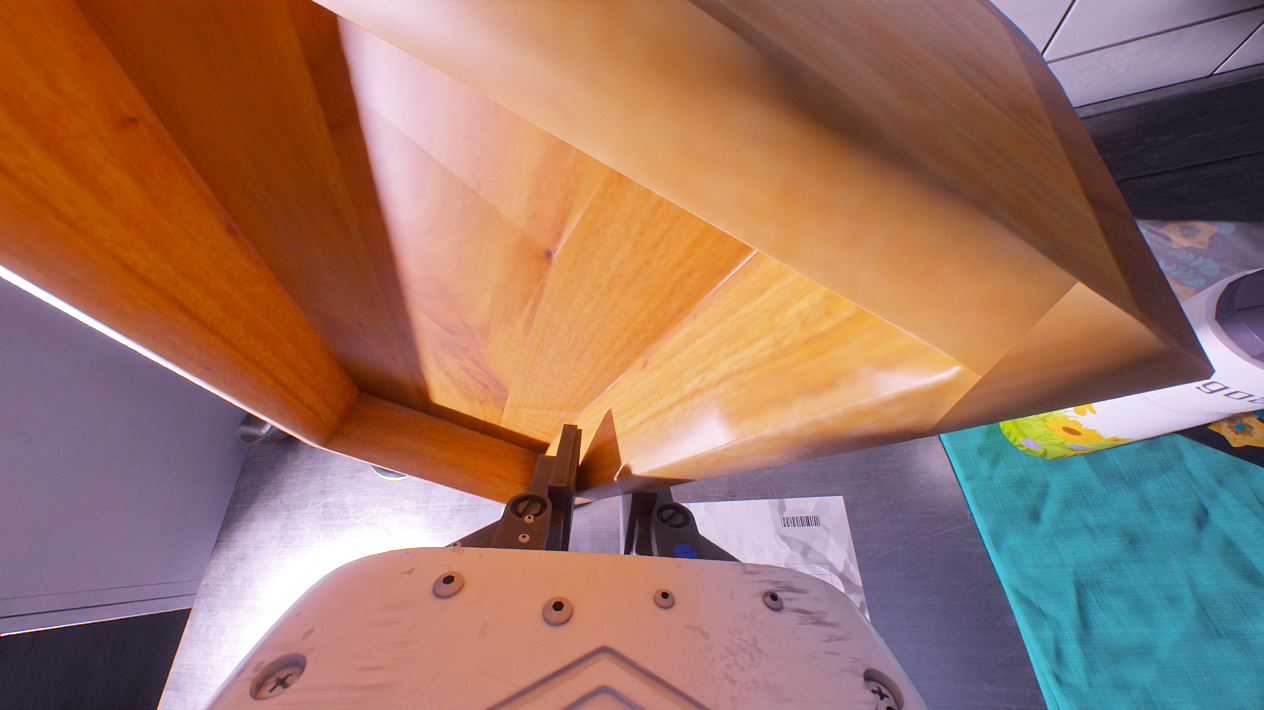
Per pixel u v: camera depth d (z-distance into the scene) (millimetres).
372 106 71
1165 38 294
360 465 551
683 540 98
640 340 119
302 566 516
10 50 63
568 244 90
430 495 500
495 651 53
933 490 351
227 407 657
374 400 264
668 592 65
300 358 181
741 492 396
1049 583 305
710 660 56
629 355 129
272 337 156
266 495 581
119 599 517
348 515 525
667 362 102
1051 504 323
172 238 102
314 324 176
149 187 92
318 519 537
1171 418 224
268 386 167
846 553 352
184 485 593
